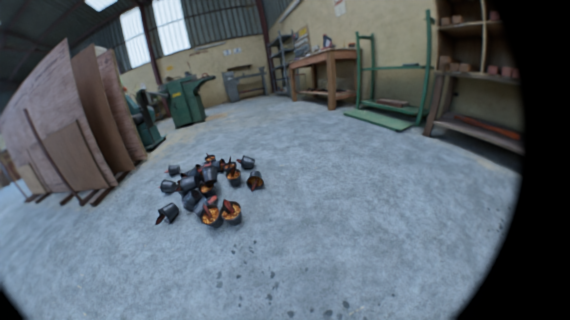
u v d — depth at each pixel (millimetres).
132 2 2646
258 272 275
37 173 638
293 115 1640
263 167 771
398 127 695
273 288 227
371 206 345
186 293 230
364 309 110
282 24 2900
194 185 564
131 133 1071
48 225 378
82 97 730
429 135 491
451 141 360
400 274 130
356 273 191
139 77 4165
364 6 913
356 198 403
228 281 262
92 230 420
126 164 949
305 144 905
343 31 1375
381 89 1138
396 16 649
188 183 560
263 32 4096
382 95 1146
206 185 603
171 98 2063
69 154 624
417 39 563
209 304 204
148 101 1453
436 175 285
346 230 312
